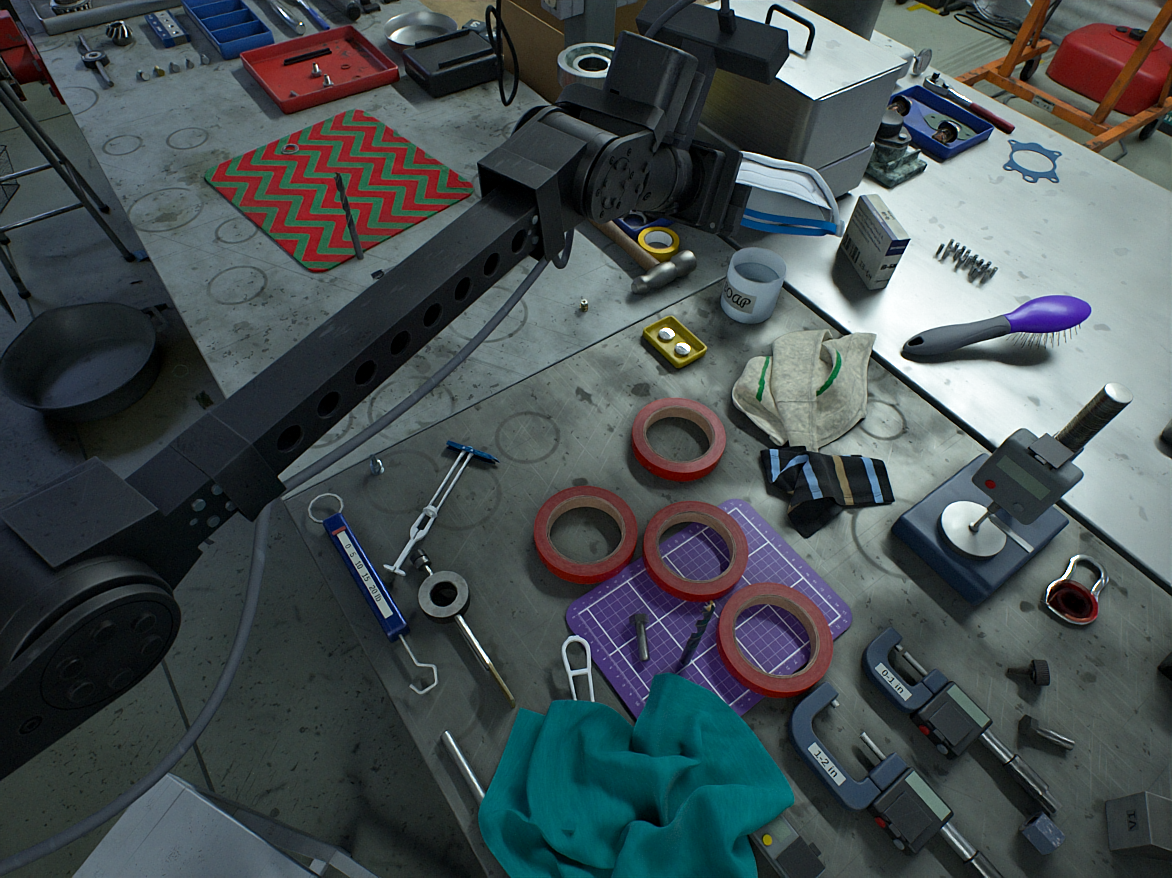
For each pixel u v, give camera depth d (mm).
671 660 652
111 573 288
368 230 1003
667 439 806
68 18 1311
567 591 692
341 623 1592
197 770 1404
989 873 545
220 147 1118
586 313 922
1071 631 684
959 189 1116
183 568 338
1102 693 649
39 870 1295
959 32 3456
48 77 1297
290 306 913
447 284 402
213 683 1504
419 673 640
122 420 1905
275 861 667
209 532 341
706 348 876
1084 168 1163
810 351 854
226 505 340
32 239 2330
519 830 562
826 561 720
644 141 481
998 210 1086
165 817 686
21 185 2499
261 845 675
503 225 426
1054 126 2962
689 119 534
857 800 574
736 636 667
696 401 840
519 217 430
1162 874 564
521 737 609
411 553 711
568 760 592
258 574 349
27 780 1382
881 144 1105
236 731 1449
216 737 1441
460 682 637
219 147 1118
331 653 1551
